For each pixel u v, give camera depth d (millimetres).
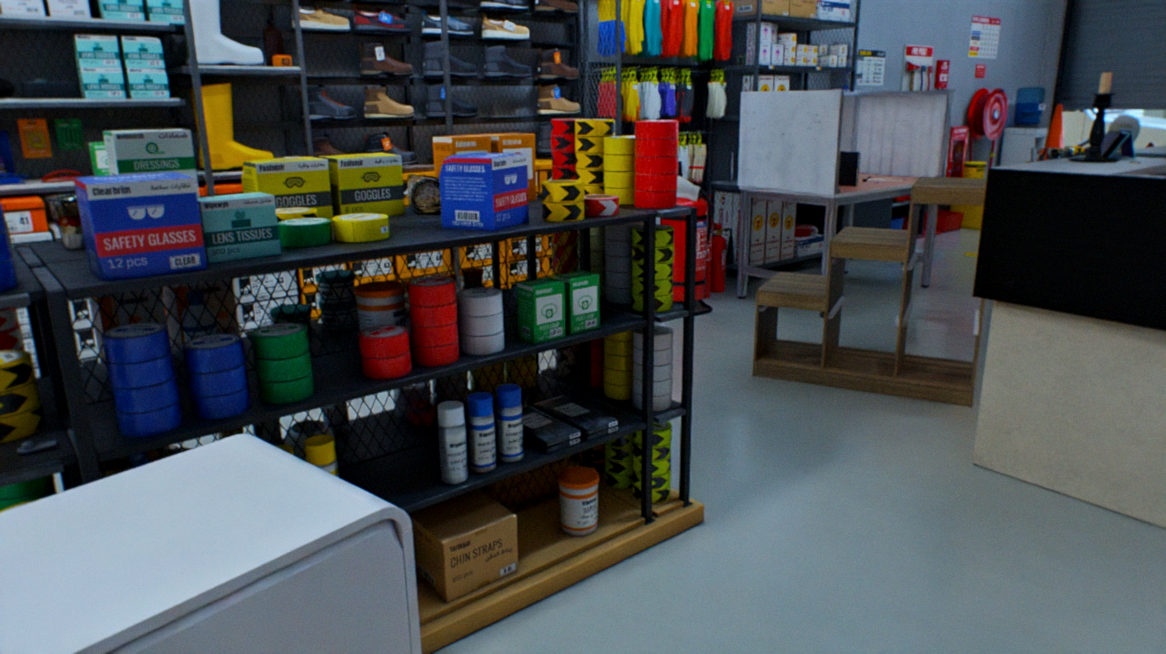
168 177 1440
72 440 1471
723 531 2469
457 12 4306
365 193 2091
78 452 1389
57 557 932
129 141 1750
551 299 2020
